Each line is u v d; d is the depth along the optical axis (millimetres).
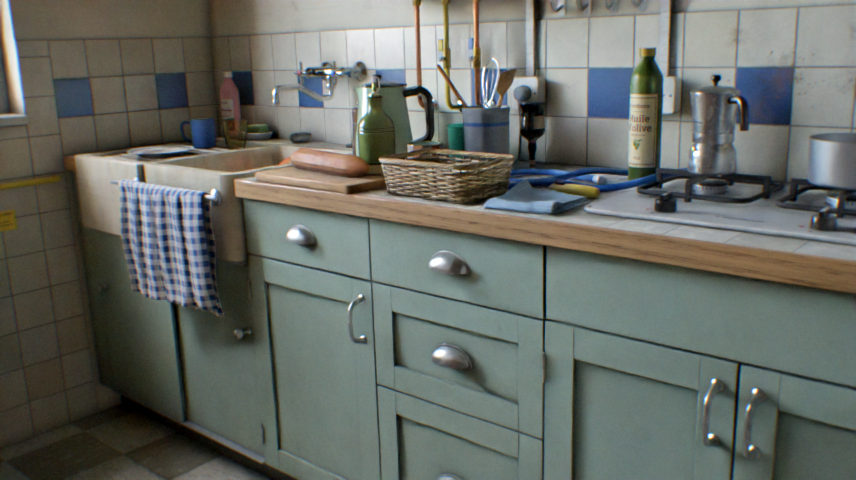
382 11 2336
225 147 2671
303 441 2038
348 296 1801
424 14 2238
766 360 1209
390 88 1980
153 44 2714
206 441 2479
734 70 1711
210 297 2027
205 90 2892
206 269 2006
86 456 2439
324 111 2570
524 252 1460
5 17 2384
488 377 1588
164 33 2748
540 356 1484
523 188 1597
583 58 1938
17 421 2528
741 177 1506
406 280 1672
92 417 2703
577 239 1358
